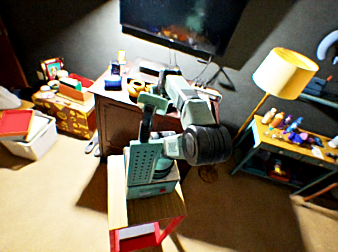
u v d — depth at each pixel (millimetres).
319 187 2307
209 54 1726
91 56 1972
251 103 2009
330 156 1848
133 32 1714
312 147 1898
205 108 466
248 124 2220
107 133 1656
